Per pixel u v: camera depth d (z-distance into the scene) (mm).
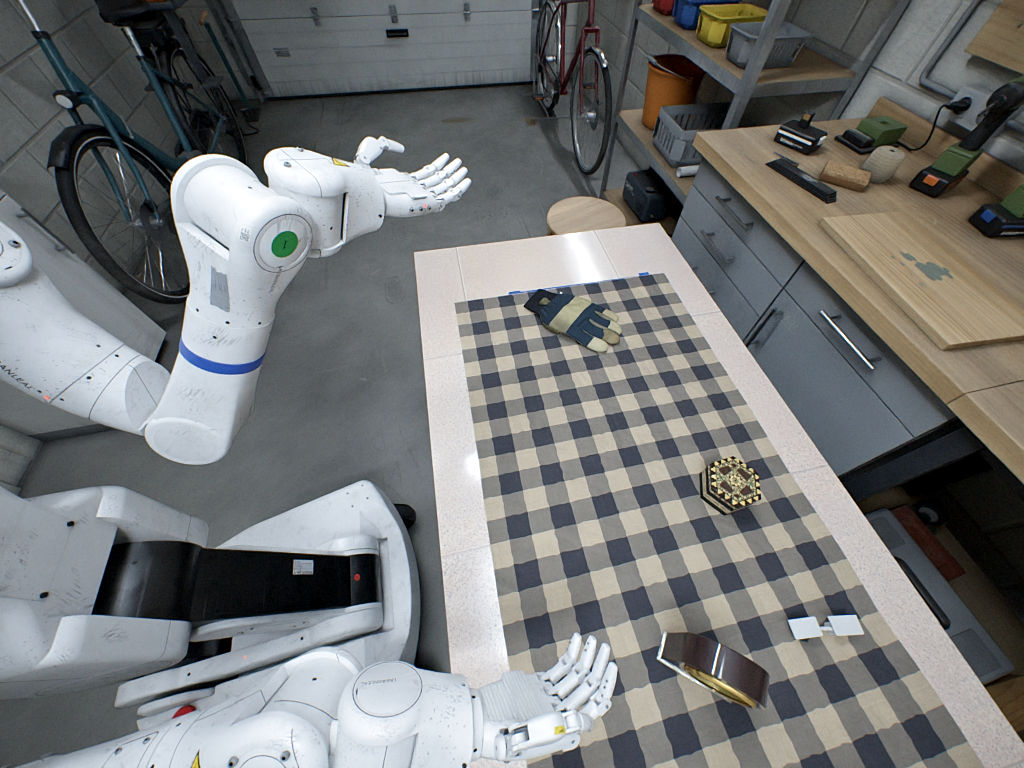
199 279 386
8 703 1073
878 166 1016
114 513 485
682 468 774
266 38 3041
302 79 3293
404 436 1565
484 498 731
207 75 2401
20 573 378
